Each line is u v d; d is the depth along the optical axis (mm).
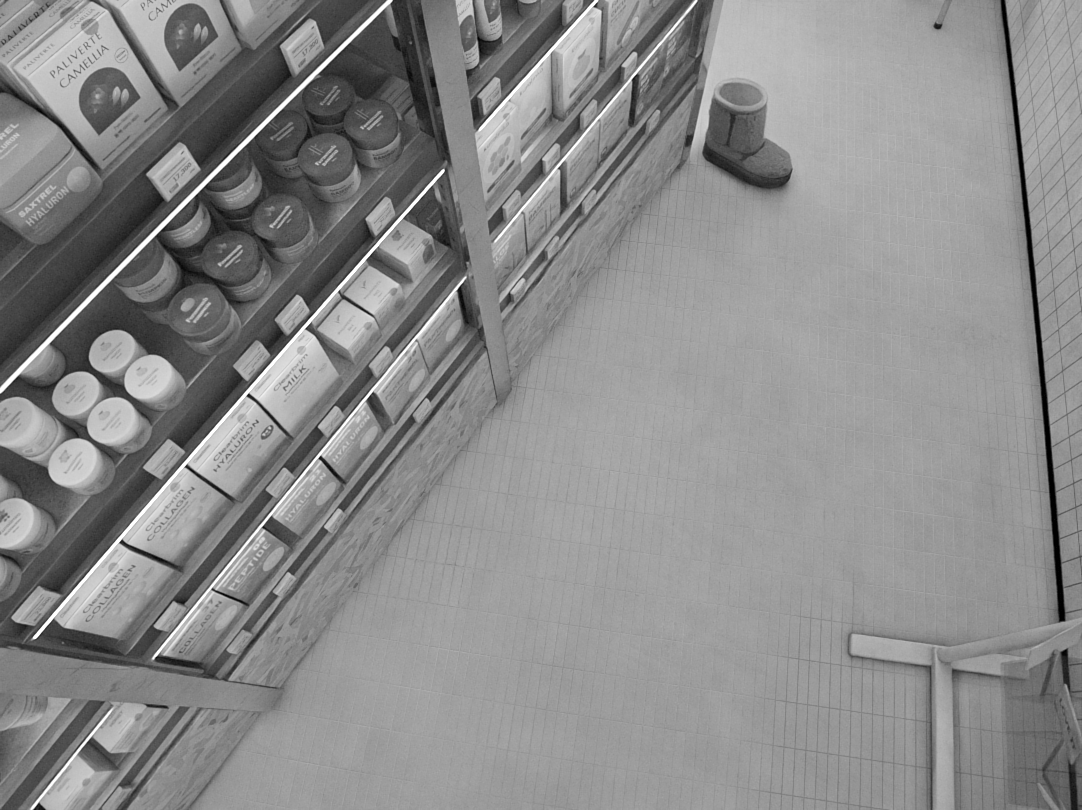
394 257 1388
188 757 1596
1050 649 1251
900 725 1826
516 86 1261
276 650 1699
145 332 1061
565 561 1991
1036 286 2215
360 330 1332
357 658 1916
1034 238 2261
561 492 2058
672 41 1862
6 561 921
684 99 2067
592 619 1936
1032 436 2079
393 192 1152
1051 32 2292
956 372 2153
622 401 2147
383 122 1104
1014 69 2506
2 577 905
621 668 1892
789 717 1840
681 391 2154
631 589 1961
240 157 1011
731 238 2330
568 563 1989
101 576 1076
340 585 1826
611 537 2010
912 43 2597
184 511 1173
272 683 1788
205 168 797
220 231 1075
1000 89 2517
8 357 732
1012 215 2337
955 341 2188
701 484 2055
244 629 1535
